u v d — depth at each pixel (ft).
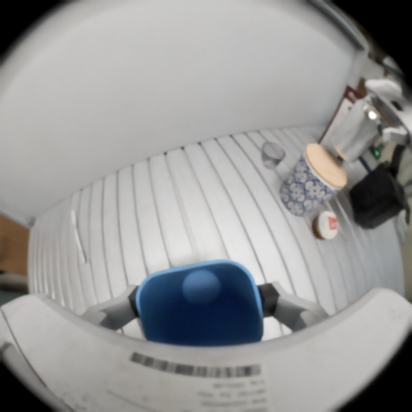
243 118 1.184
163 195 1.099
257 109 1.104
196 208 1.024
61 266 0.896
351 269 0.632
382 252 0.550
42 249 0.987
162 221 1.010
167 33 0.381
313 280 0.695
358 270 0.602
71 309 0.715
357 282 0.561
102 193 1.202
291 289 0.733
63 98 0.469
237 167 1.151
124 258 0.948
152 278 0.218
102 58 0.388
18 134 0.384
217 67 0.682
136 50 0.435
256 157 1.186
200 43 0.488
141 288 0.204
